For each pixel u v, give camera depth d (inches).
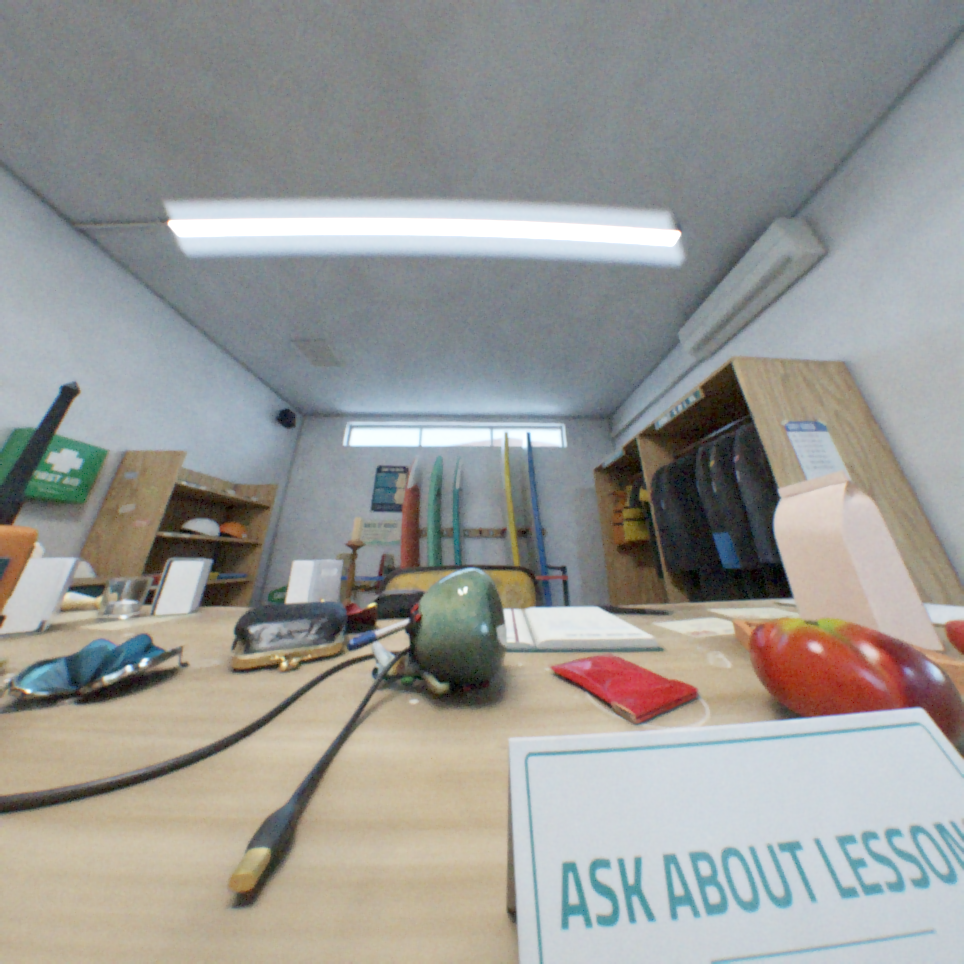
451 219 55.50
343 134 44.30
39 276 50.17
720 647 11.94
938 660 7.41
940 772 2.69
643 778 2.68
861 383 45.64
